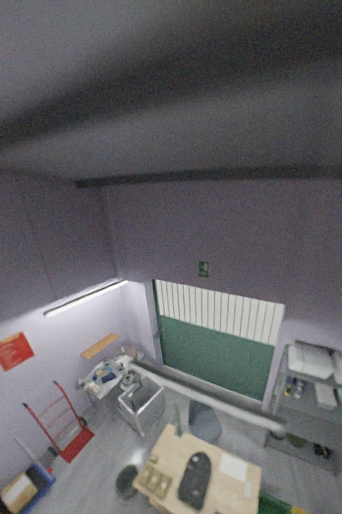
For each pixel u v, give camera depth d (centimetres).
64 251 221.2
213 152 112.0
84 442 239.8
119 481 195.9
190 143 98.1
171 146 103.2
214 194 197.0
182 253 240.1
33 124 65.5
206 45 37.5
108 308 301.5
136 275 288.7
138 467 219.4
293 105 58.9
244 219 194.6
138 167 154.0
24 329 190.6
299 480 212.9
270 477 215.8
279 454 240.1
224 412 296.4
